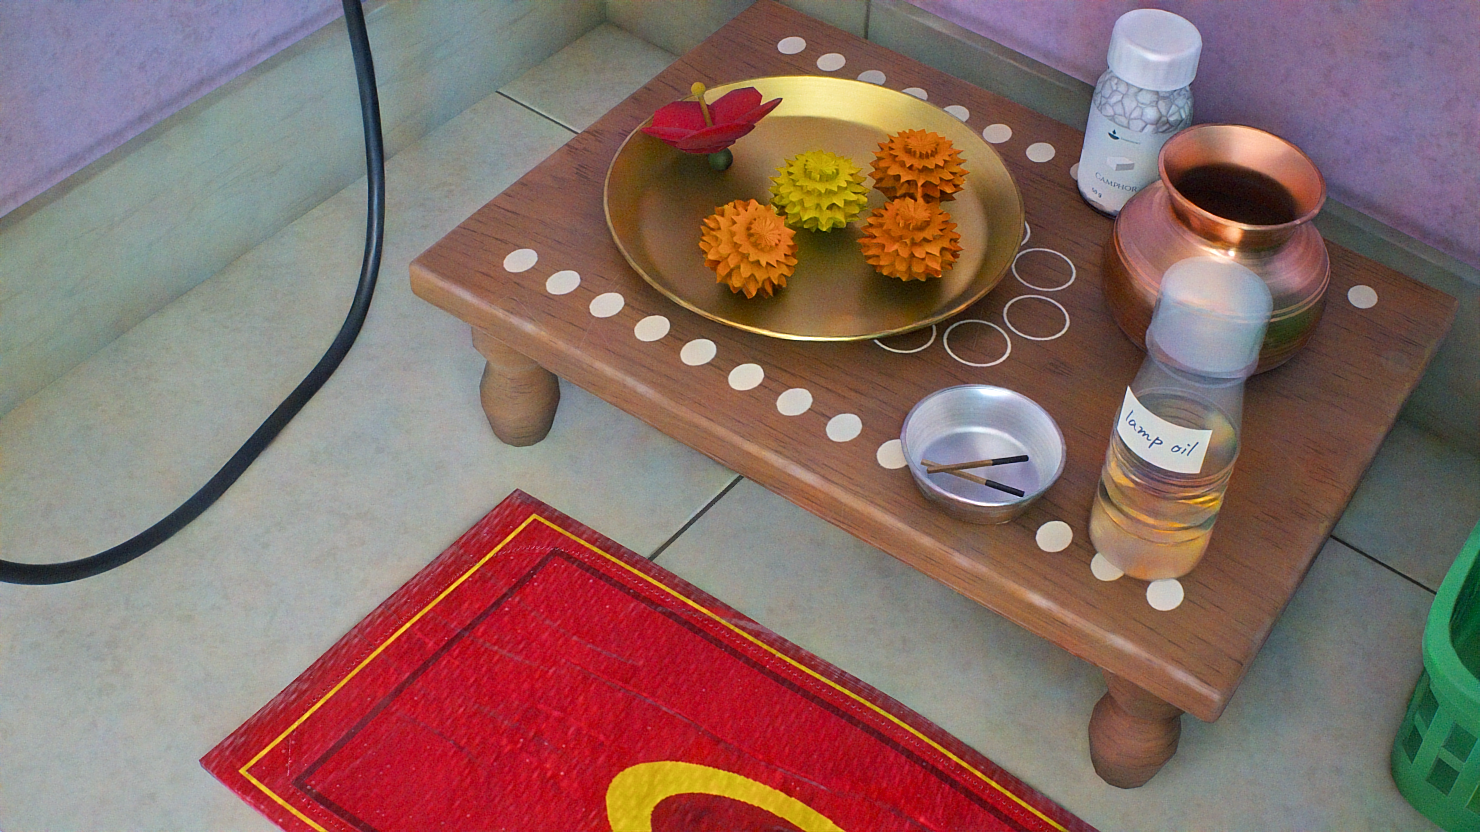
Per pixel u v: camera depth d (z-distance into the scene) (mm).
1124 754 727
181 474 852
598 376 764
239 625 791
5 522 825
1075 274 814
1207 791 751
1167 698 669
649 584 811
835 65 922
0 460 853
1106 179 828
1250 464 735
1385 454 897
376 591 808
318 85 951
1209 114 902
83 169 854
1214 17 867
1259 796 750
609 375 759
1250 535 707
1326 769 760
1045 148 880
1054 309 797
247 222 956
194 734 749
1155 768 732
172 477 851
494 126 1056
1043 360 774
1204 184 789
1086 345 781
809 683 776
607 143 868
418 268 800
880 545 717
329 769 734
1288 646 808
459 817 721
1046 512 712
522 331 778
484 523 832
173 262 923
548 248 811
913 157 822
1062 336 785
